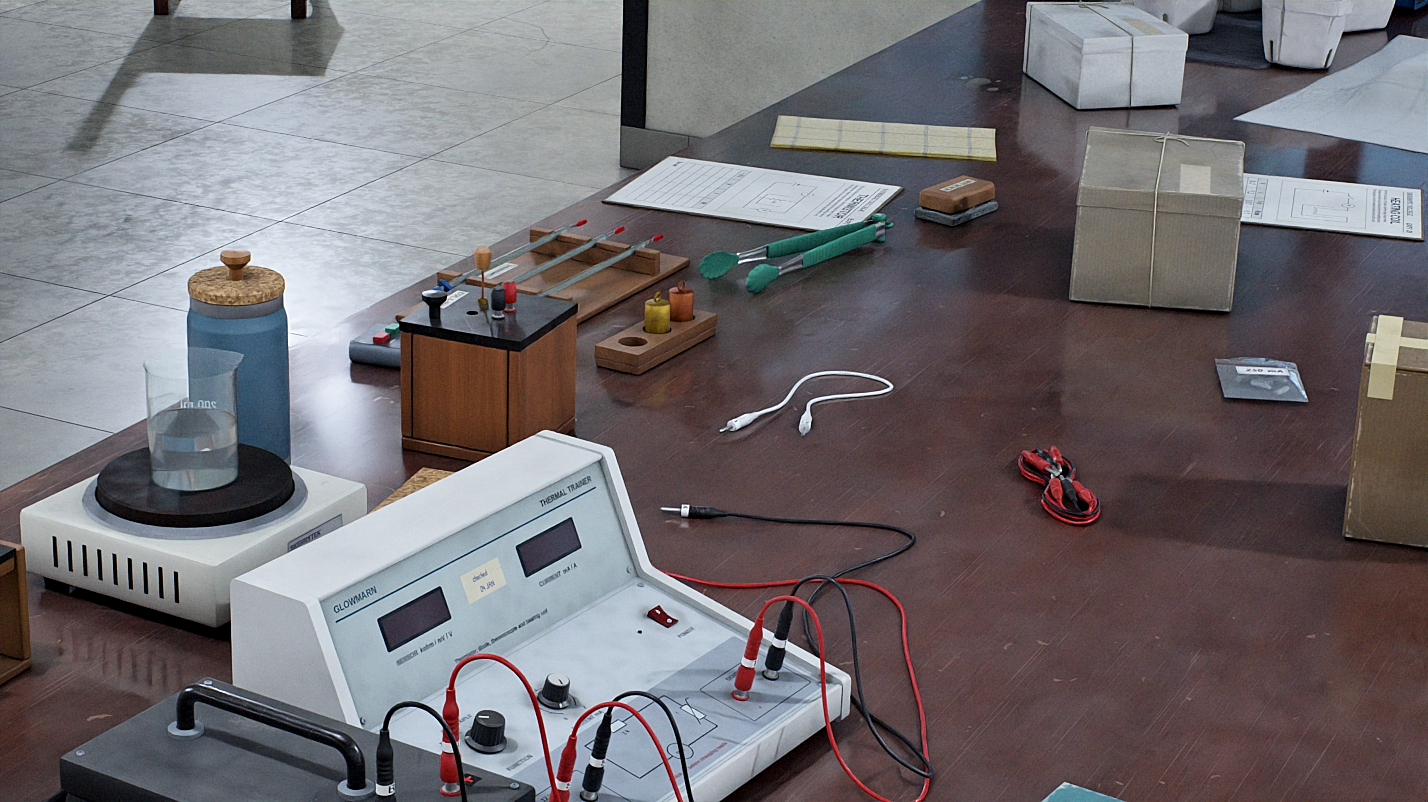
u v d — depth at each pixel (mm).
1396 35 4193
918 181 3358
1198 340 2844
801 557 2297
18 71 7270
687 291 2778
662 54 6484
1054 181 3378
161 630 2126
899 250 3096
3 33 7657
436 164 6577
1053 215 3243
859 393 2656
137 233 5997
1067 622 2195
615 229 3134
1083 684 2093
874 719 2023
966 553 2316
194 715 1705
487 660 1931
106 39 7630
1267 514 2417
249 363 2363
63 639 2106
